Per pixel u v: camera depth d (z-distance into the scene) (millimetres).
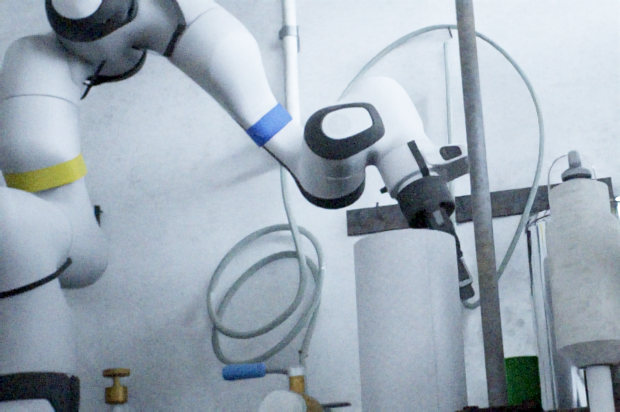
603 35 2268
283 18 2308
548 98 2245
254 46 1700
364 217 2212
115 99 2349
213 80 1669
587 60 2257
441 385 1320
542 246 1427
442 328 1343
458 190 2215
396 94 1692
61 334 1542
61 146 1612
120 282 2241
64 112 1629
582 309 1169
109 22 1617
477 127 1344
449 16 2316
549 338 1398
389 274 1346
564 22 2284
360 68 2307
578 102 2236
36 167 1606
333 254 2208
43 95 1618
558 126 2227
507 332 2130
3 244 1489
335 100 2294
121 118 2336
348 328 2166
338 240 2215
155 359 2191
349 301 2180
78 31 1604
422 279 1347
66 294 2247
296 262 2212
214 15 1670
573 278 1181
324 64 2318
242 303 2202
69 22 1596
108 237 2269
